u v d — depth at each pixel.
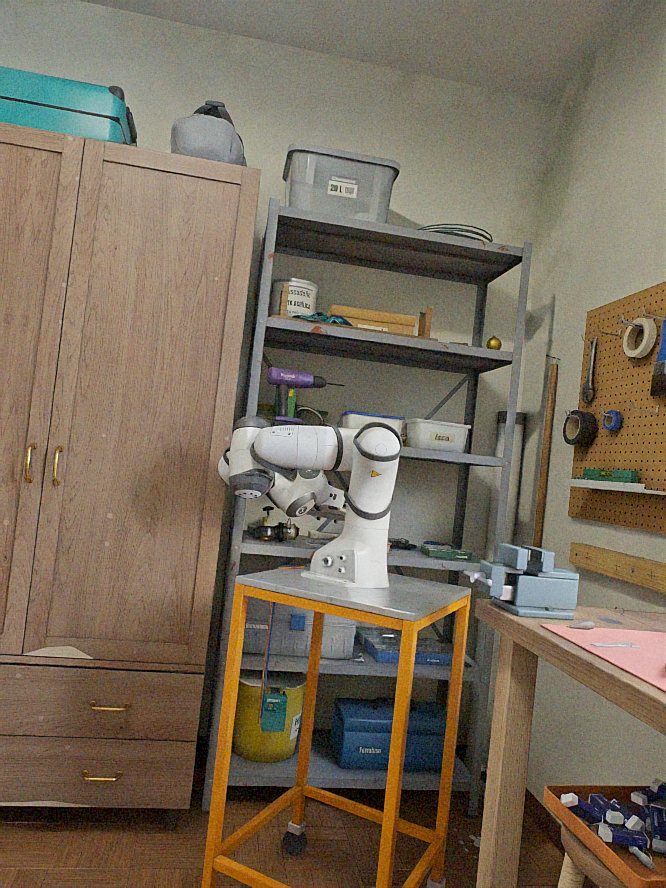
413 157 2.585
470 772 2.244
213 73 2.458
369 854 1.902
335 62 2.538
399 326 2.329
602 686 0.928
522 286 2.226
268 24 2.398
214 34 2.461
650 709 0.826
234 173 1.918
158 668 1.859
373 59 2.536
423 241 2.272
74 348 1.834
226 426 1.902
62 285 1.832
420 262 2.498
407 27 2.334
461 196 2.617
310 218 2.111
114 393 1.858
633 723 1.764
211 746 2.027
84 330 1.847
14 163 1.823
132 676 1.847
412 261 2.496
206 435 1.900
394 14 2.275
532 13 2.199
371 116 2.559
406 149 2.581
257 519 2.459
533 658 1.316
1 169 1.817
